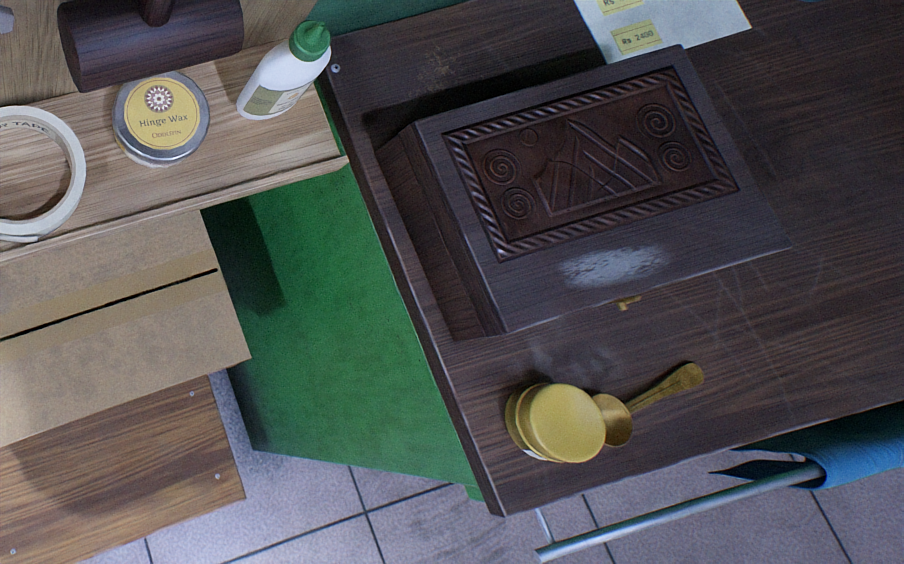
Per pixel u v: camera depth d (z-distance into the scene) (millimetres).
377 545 1466
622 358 754
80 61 490
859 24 860
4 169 671
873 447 819
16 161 674
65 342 965
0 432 935
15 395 946
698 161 712
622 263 684
